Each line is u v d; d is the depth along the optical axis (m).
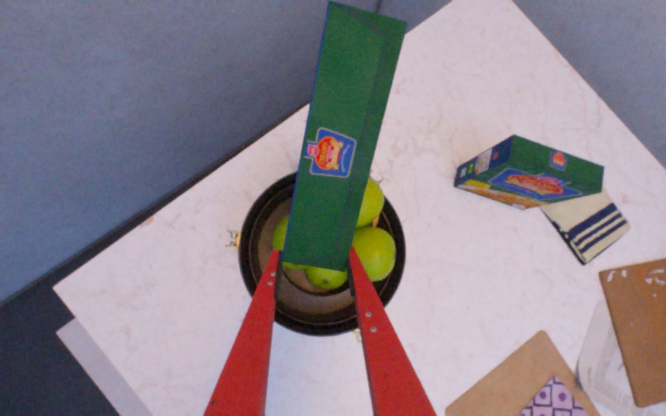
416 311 0.438
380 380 0.108
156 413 0.375
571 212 0.489
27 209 0.758
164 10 0.560
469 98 0.508
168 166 1.019
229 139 1.140
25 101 0.534
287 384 0.400
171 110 0.799
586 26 0.606
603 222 0.493
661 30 0.525
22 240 0.845
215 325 0.400
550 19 0.649
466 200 0.477
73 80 0.559
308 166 0.147
